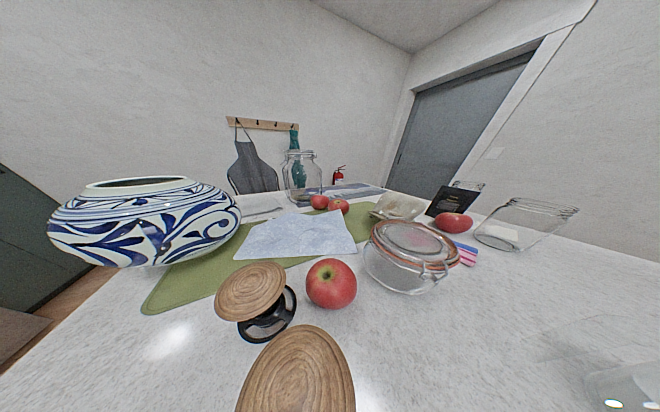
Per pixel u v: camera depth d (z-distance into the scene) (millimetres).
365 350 129
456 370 118
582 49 729
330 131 1470
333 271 156
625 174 716
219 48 860
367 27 1101
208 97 953
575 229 873
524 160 973
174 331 141
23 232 755
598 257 252
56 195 898
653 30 601
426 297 178
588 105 750
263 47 937
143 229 146
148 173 1032
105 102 790
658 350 132
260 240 280
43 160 806
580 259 247
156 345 131
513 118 968
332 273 155
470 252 244
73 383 109
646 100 641
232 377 113
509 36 890
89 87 744
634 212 720
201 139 1056
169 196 168
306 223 356
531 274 214
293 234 306
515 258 247
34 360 120
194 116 974
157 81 827
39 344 130
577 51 740
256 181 1319
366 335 140
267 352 78
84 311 157
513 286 194
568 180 852
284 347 78
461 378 114
